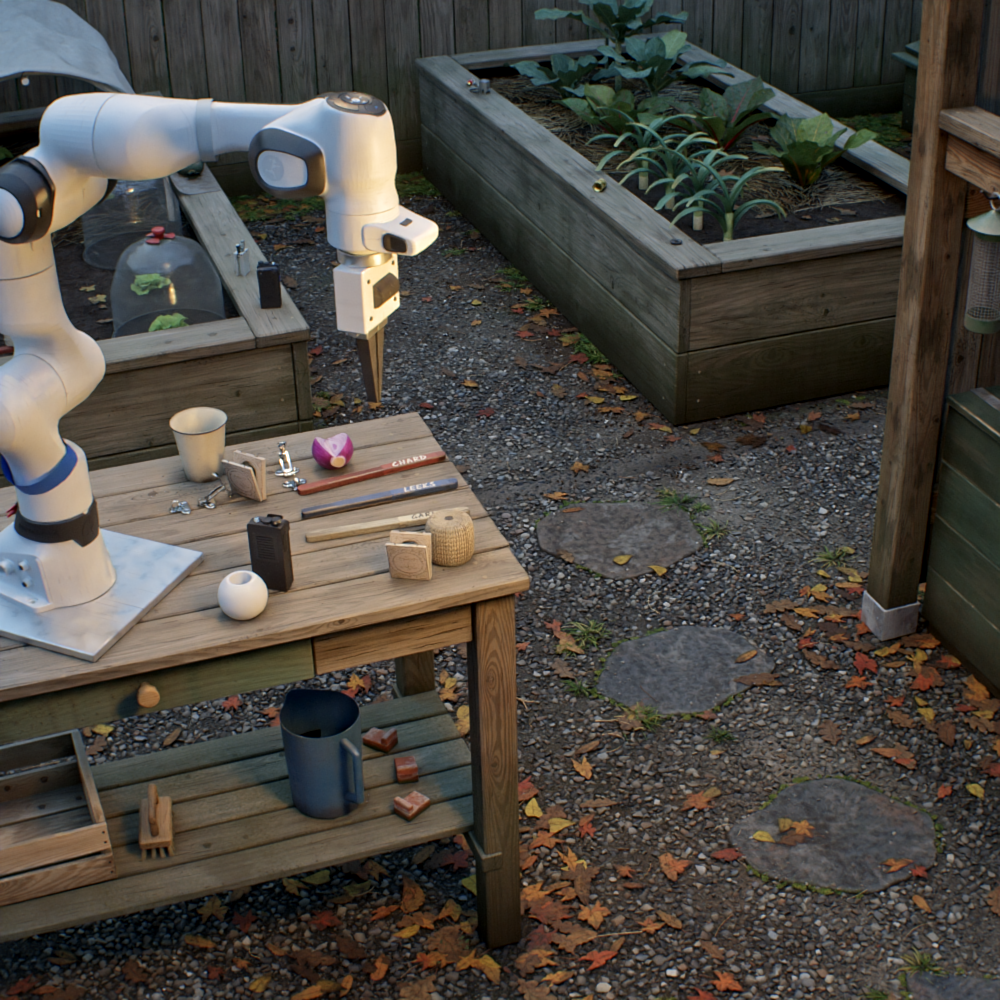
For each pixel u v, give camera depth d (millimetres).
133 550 2533
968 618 3512
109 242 4906
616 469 4432
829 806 3196
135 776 2931
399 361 5066
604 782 3292
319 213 6267
